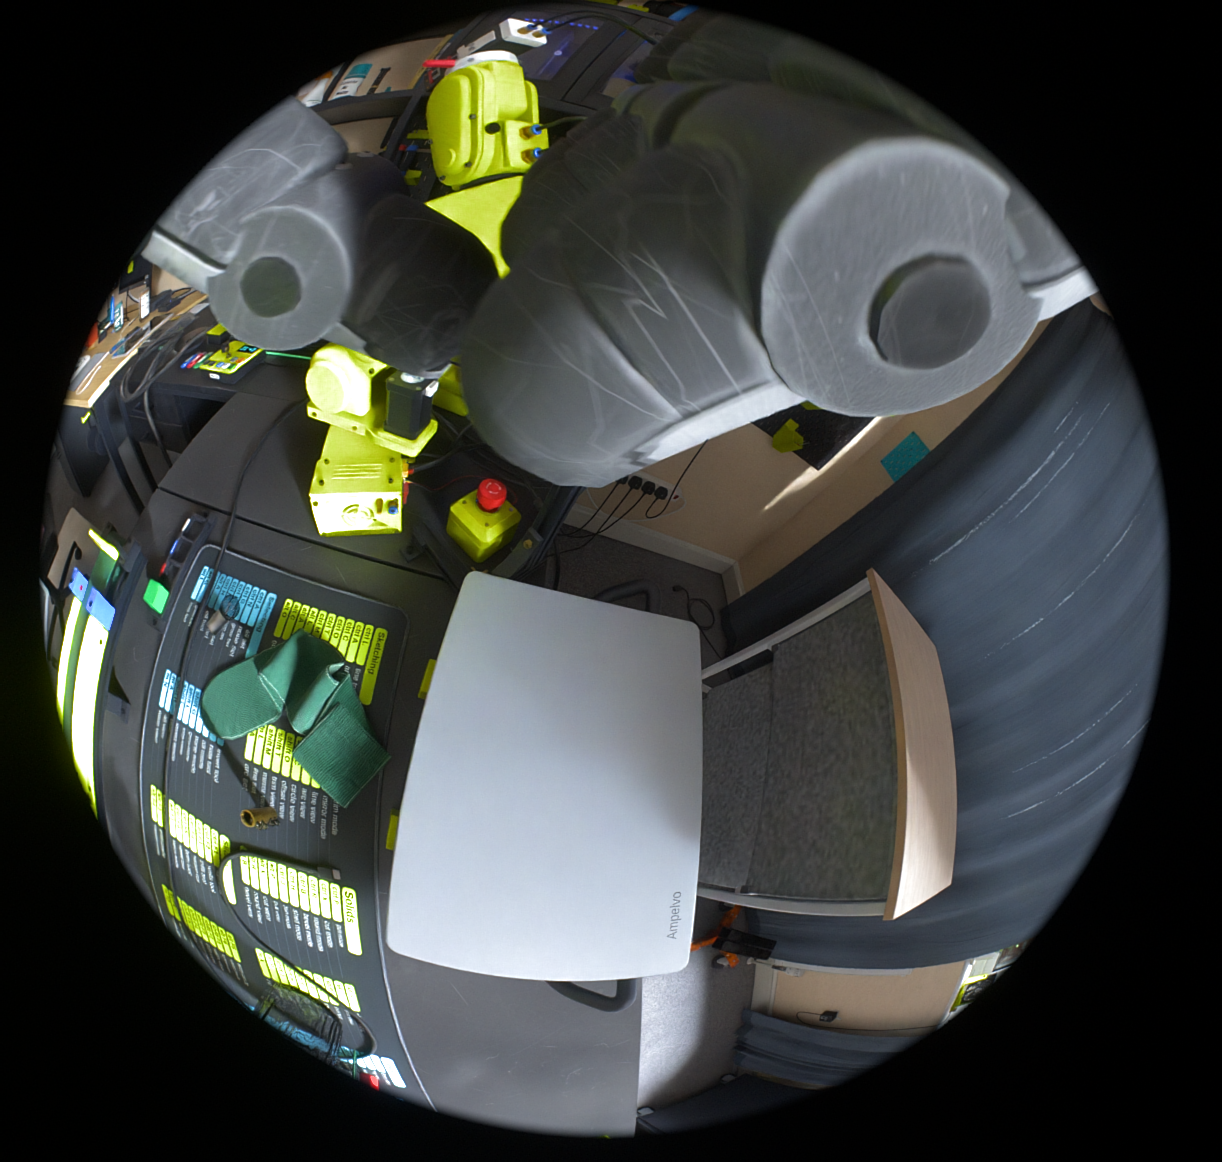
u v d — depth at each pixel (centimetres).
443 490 40.3
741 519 150.1
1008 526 48.8
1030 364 31.5
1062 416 24.8
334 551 29.7
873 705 31.9
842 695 37.3
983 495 56.6
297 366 36.6
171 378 20.0
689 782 25.9
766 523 151.9
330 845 16.0
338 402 26.3
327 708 21.7
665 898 19.3
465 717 24.2
